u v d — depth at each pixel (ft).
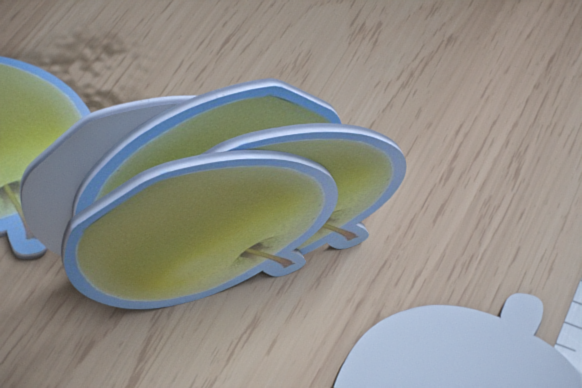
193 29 1.787
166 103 1.298
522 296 1.517
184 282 1.461
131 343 1.471
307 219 1.432
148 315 1.495
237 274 1.491
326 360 1.469
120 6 1.810
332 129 1.306
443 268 1.555
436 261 1.561
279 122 1.366
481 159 1.664
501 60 1.777
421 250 1.570
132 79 1.724
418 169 1.649
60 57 1.740
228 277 1.490
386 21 1.813
